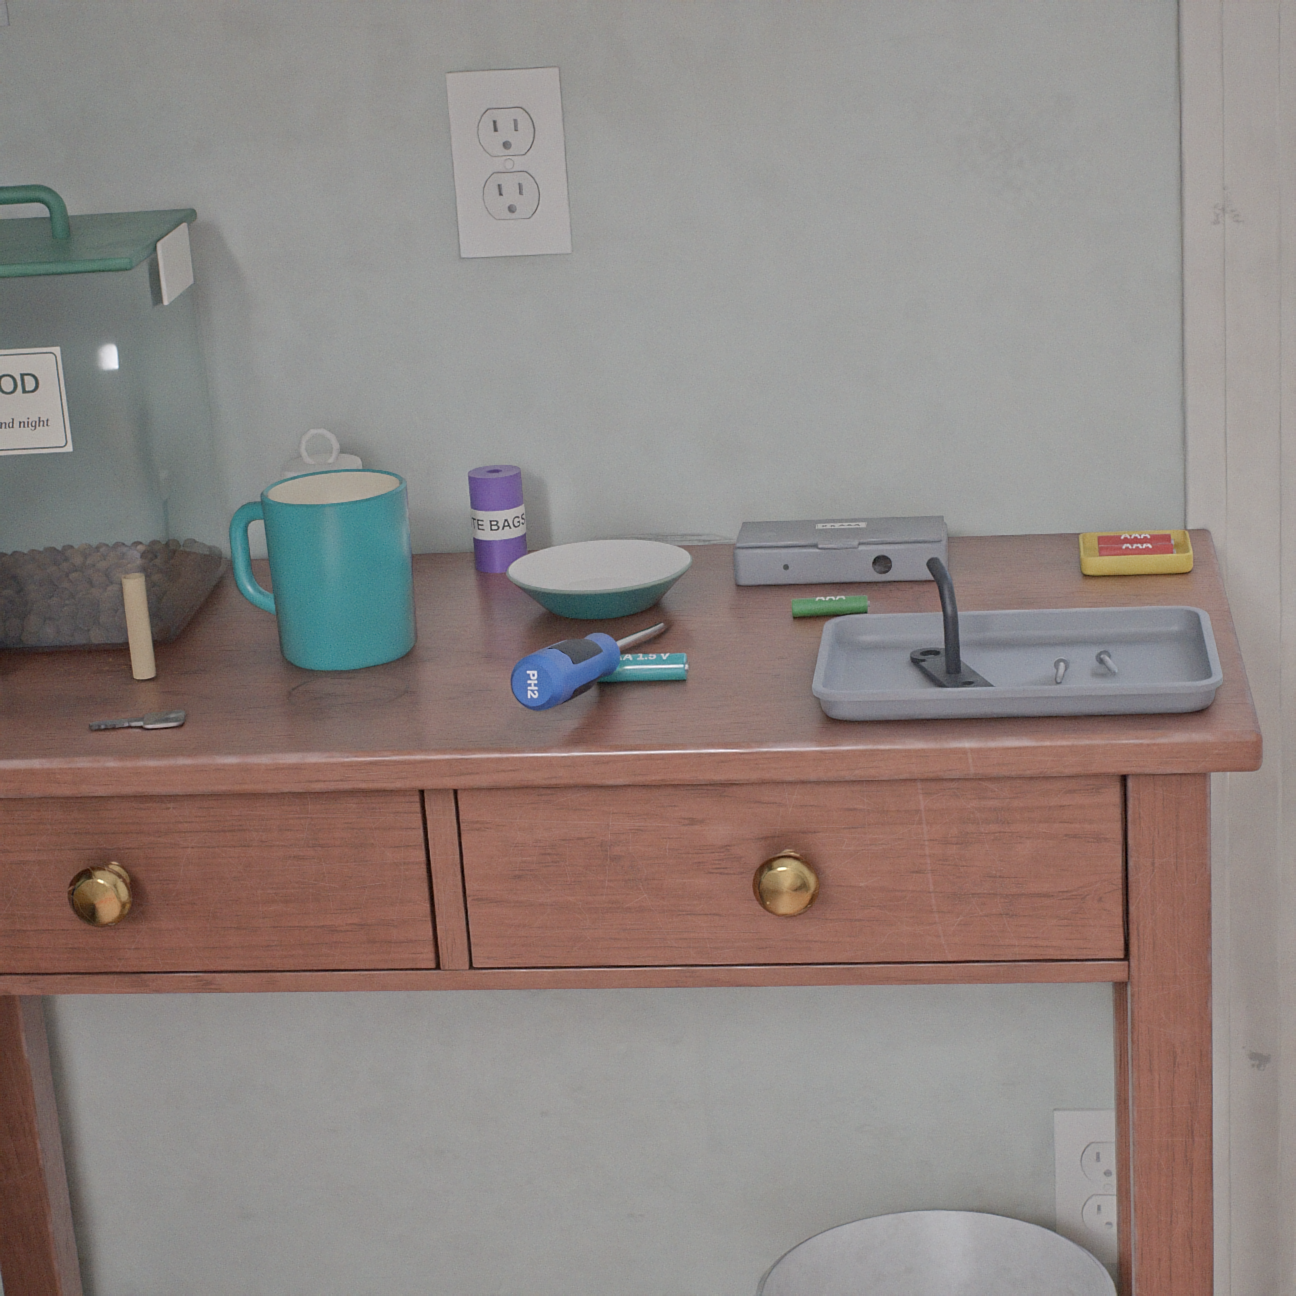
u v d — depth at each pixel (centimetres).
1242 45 169.9
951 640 151.0
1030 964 150.9
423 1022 196.9
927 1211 185.0
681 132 176.7
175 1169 202.6
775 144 176.3
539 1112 198.0
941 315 178.3
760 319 179.6
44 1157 194.2
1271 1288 194.1
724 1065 195.3
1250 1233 193.0
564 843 151.6
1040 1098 193.4
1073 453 179.9
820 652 153.3
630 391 182.0
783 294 179.0
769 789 149.4
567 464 183.9
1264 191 172.3
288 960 155.5
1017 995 191.3
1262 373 175.6
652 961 153.1
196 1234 204.0
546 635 165.6
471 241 179.7
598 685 156.2
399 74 177.6
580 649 149.4
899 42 173.6
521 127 177.1
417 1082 198.4
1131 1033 150.7
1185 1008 149.8
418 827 152.3
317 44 177.6
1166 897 148.1
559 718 151.4
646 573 172.4
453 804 151.9
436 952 154.9
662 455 183.0
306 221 181.1
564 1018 195.6
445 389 183.3
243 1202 202.8
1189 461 177.4
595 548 174.6
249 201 181.1
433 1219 201.5
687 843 150.8
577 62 176.1
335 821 152.7
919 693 146.1
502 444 184.0
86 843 154.8
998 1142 194.7
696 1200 198.6
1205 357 175.4
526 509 185.1
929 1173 196.0
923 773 145.0
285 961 155.6
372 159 179.4
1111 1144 193.1
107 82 179.8
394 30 176.8
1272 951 186.8
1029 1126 194.1
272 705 156.6
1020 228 176.1
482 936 153.8
